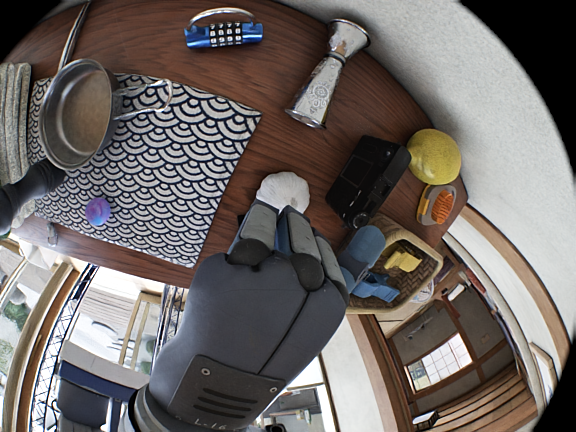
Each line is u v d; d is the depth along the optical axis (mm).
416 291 296
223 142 158
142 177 168
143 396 55
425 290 2368
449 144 103
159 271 272
